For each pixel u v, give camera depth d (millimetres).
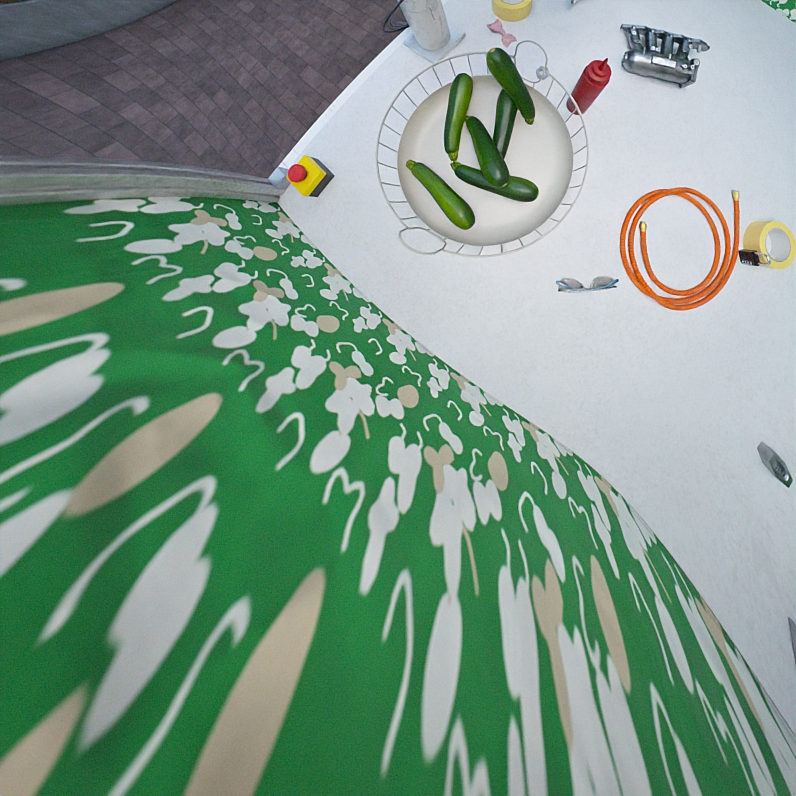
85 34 1443
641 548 353
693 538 389
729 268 522
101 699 147
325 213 535
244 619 163
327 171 545
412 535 212
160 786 145
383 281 500
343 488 206
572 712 225
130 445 177
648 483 401
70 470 168
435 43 626
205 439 188
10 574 153
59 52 1410
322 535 187
